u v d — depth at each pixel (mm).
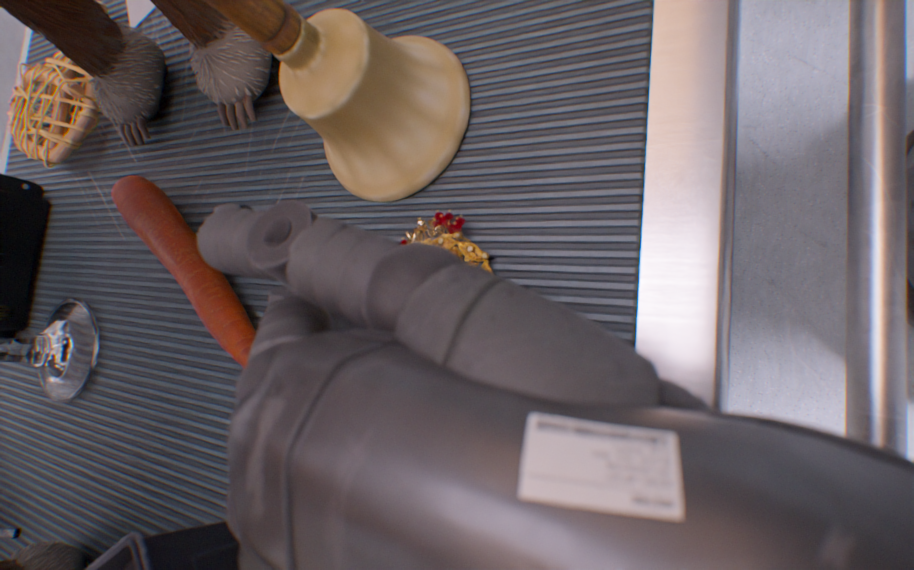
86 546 290
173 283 285
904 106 158
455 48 214
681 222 165
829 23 870
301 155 249
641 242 170
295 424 62
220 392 254
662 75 175
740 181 902
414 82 189
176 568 131
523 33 199
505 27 203
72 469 307
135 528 271
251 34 150
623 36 179
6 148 427
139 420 282
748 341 863
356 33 167
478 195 198
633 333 164
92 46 274
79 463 305
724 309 157
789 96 884
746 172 900
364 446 57
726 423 50
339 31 167
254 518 67
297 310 100
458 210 202
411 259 80
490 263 192
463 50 211
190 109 300
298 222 96
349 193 231
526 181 189
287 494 61
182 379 269
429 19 222
